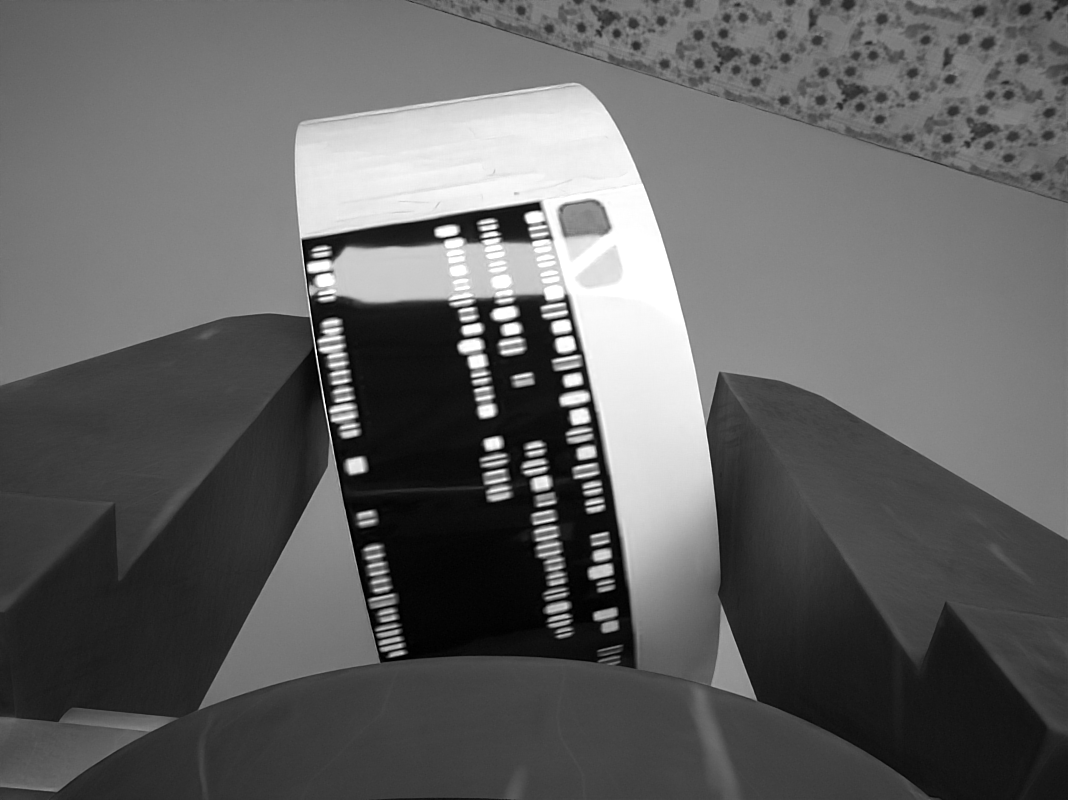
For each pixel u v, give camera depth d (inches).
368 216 4.43
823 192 21.73
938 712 2.36
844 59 22.17
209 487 3.04
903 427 16.93
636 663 4.72
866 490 3.71
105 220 17.65
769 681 3.65
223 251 17.54
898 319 18.99
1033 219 22.20
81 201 17.92
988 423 17.31
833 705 3.01
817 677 3.17
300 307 16.84
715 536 4.40
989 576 3.13
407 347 4.15
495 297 4.25
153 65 21.36
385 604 4.19
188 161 19.20
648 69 24.19
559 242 4.38
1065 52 20.34
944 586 3.00
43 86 20.22
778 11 21.85
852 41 21.78
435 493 4.12
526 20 24.37
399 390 4.11
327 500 14.16
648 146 22.01
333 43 23.13
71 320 15.87
